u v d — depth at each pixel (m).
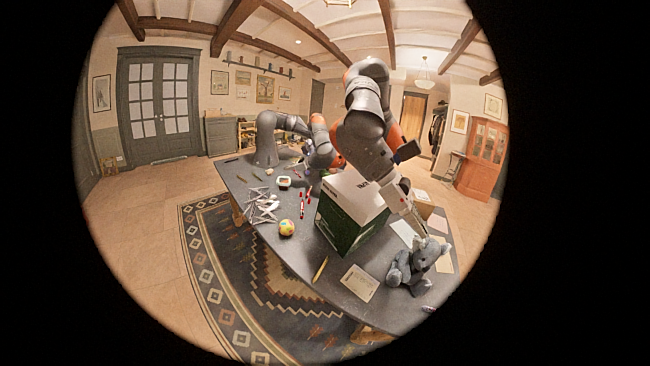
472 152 1.249
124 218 0.636
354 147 0.273
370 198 0.335
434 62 1.576
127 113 1.351
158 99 1.819
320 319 0.390
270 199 0.593
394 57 1.936
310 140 2.449
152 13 0.774
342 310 0.169
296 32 2.088
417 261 0.177
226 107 2.935
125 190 0.995
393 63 2.216
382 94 0.478
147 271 0.362
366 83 0.363
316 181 0.843
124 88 1.186
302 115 4.846
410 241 0.333
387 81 0.439
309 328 0.332
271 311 0.449
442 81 2.006
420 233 0.165
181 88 2.143
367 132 0.241
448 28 0.607
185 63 2.032
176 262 0.590
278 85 3.942
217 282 0.575
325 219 0.438
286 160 1.148
